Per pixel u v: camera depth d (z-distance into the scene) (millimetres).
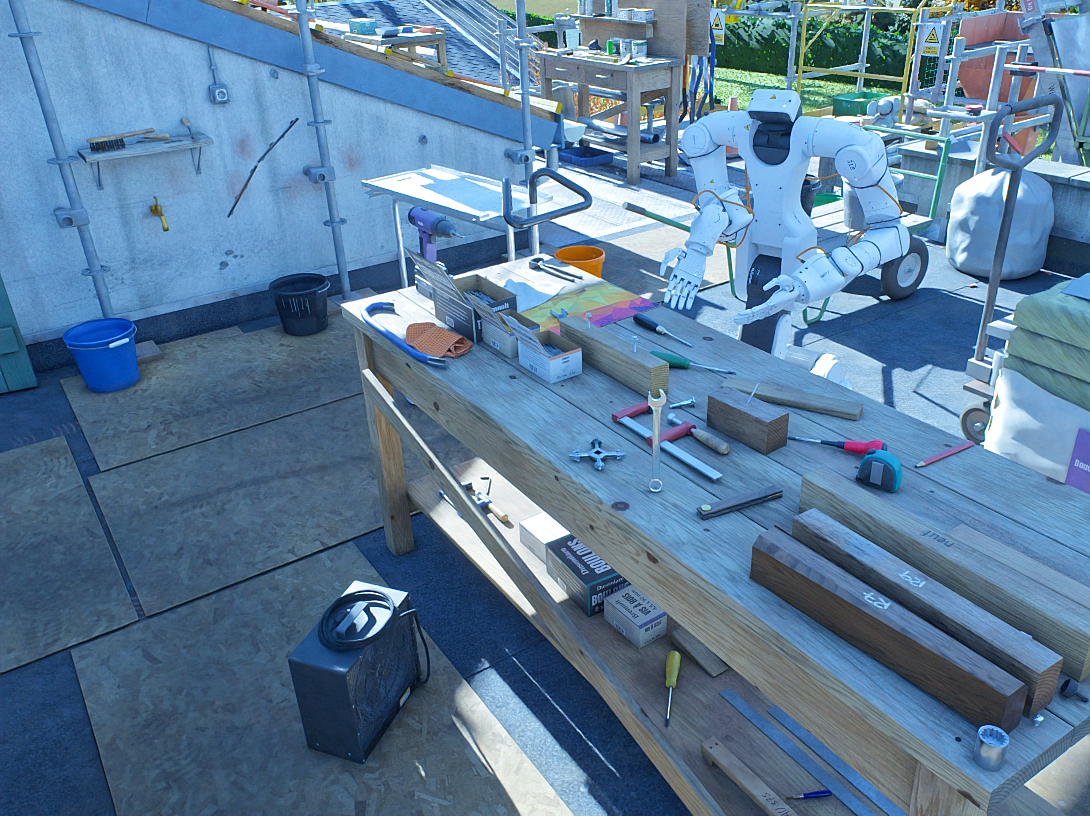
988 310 3305
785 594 1437
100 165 4227
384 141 4921
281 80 4520
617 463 1828
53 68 3996
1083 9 5332
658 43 6943
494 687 2468
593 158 7545
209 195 4533
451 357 2313
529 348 2194
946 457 1794
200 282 4664
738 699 2099
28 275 4234
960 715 1230
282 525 3170
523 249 5622
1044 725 1211
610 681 1894
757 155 2585
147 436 3782
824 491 1578
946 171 5340
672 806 2119
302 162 4723
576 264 4633
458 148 5174
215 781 2231
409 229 5192
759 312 2248
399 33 4863
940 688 1237
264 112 4531
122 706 2462
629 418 1961
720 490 1726
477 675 2510
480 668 2529
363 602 2281
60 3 3927
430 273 2400
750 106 2488
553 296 2656
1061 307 2716
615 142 7193
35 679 2583
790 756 1957
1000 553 1498
